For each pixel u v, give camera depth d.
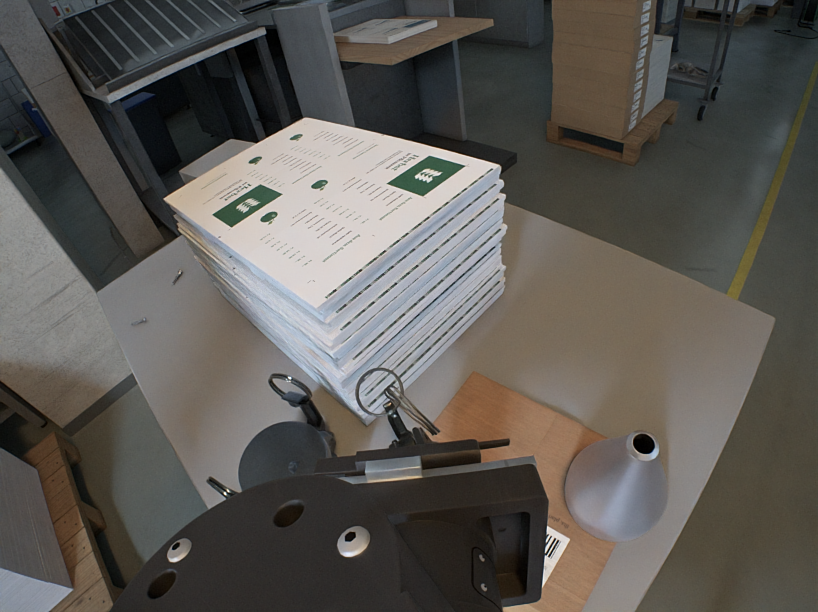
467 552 0.142
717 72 2.395
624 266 0.482
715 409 0.342
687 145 2.189
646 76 1.966
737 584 0.826
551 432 0.355
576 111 2.133
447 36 1.572
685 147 2.176
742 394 0.345
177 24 1.472
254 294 0.387
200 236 0.420
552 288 0.476
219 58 2.239
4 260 1.069
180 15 1.497
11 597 0.793
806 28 3.755
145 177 3.087
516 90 3.032
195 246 0.464
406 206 0.348
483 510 0.151
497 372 0.412
